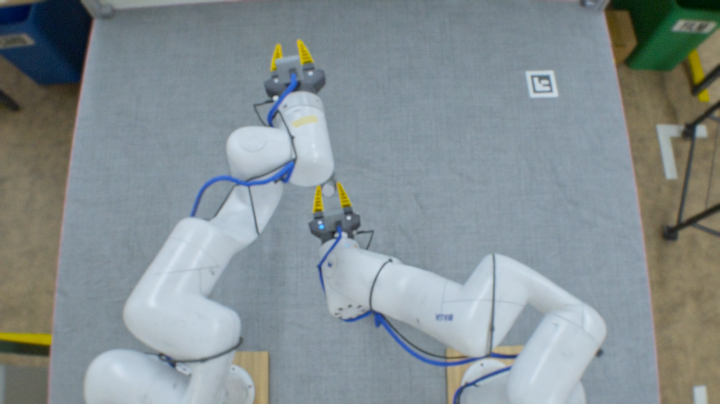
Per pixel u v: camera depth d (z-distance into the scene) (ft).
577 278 4.358
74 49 7.320
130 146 4.630
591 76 4.831
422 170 4.584
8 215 7.135
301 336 4.234
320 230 3.529
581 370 2.287
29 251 7.007
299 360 4.187
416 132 4.671
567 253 4.411
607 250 4.418
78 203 4.497
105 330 4.227
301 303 4.299
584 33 4.950
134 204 4.497
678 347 6.728
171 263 2.229
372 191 4.535
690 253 7.051
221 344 2.139
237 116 4.703
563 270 4.375
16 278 6.910
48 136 7.439
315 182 2.726
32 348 5.645
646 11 6.944
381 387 4.139
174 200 4.507
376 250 4.410
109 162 4.592
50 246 7.028
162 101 4.740
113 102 4.740
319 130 2.697
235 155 2.514
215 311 2.174
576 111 4.738
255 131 2.564
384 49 4.877
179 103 4.735
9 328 6.736
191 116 4.702
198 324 2.114
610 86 4.808
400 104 4.737
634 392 4.122
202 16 4.968
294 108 2.739
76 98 7.592
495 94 4.770
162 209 4.487
